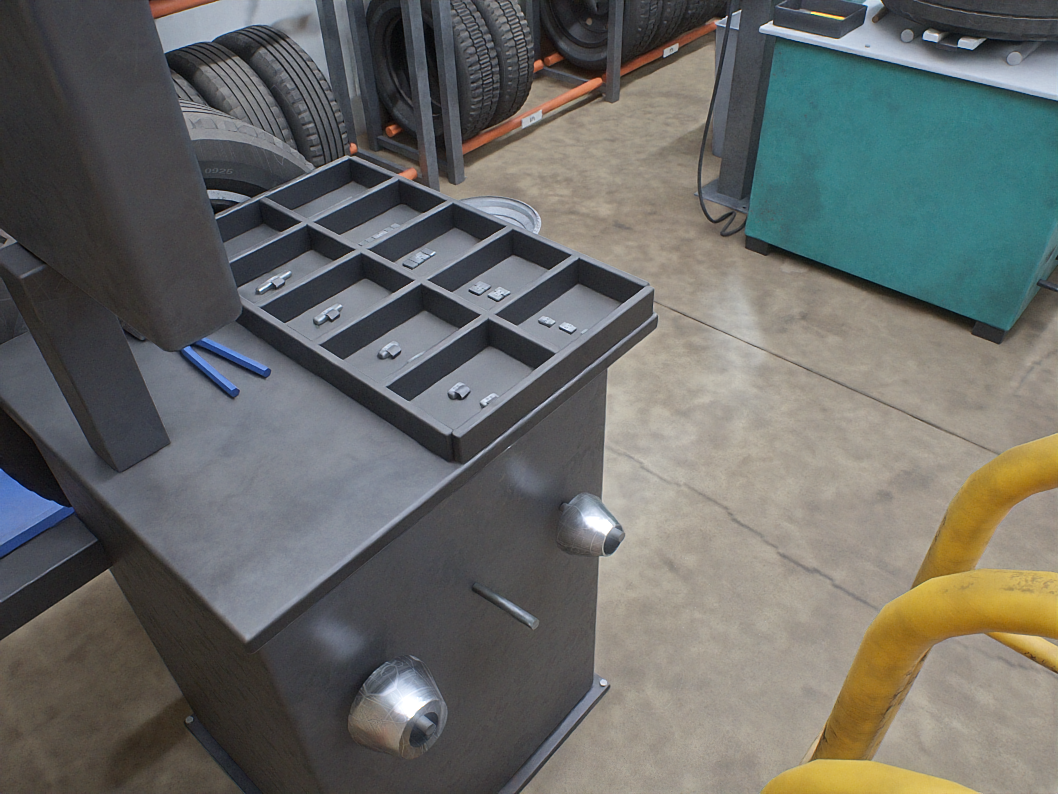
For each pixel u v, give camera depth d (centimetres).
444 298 99.0
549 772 148.8
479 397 91.0
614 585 178.4
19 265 69.4
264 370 93.6
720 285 261.5
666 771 148.4
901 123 221.2
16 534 179.2
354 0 300.5
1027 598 60.2
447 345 91.7
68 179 53.0
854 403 219.3
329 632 84.6
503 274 109.0
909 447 206.7
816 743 94.4
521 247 110.6
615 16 344.6
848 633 168.2
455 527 94.6
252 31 253.6
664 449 208.4
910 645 69.6
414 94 283.6
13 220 67.5
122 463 83.3
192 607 89.7
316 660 85.0
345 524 78.1
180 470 83.9
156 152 51.7
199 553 76.0
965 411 215.9
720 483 199.4
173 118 51.6
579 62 381.0
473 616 107.6
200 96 233.6
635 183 313.1
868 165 233.2
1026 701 156.4
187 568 74.7
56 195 56.4
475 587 103.6
